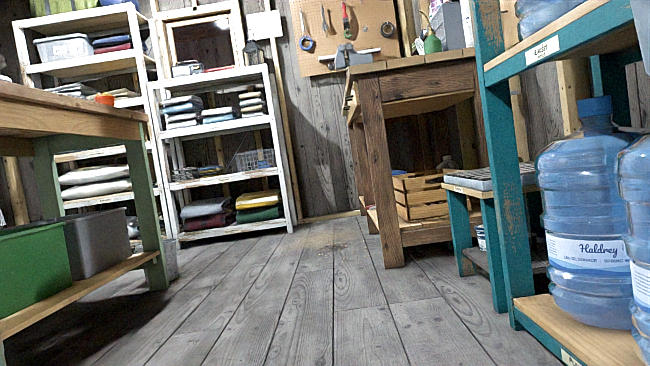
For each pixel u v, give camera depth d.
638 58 1.046
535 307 1.085
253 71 3.342
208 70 3.396
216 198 3.705
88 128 1.719
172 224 3.426
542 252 1.482
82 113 1.693
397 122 3.720
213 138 3.921
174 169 3.795
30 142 2.172
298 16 3.738
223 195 3.952
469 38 1.931
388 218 1.961
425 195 2.050
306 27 3.743
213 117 3.445
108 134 1.866
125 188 3.483
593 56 1.146
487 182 1.267
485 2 1.120
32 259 1.464
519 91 1.937
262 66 3.337
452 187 1.574
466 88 1.921
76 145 2.189
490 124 1.139
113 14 3.460
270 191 3.687
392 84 1.925
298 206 3.866
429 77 1.921
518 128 1.947
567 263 0.953
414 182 2.046
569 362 0.893
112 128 1.908
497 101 1.135
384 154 1.943
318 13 3.734
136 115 2.096
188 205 3.577
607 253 0.888
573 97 1.434
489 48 1.127
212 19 3.838
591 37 0.665
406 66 1.894
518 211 1.153
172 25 3.847
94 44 3.397
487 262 1.462
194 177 3.658
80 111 1.681
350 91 2.384
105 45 3.440
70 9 3.438
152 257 2.123
